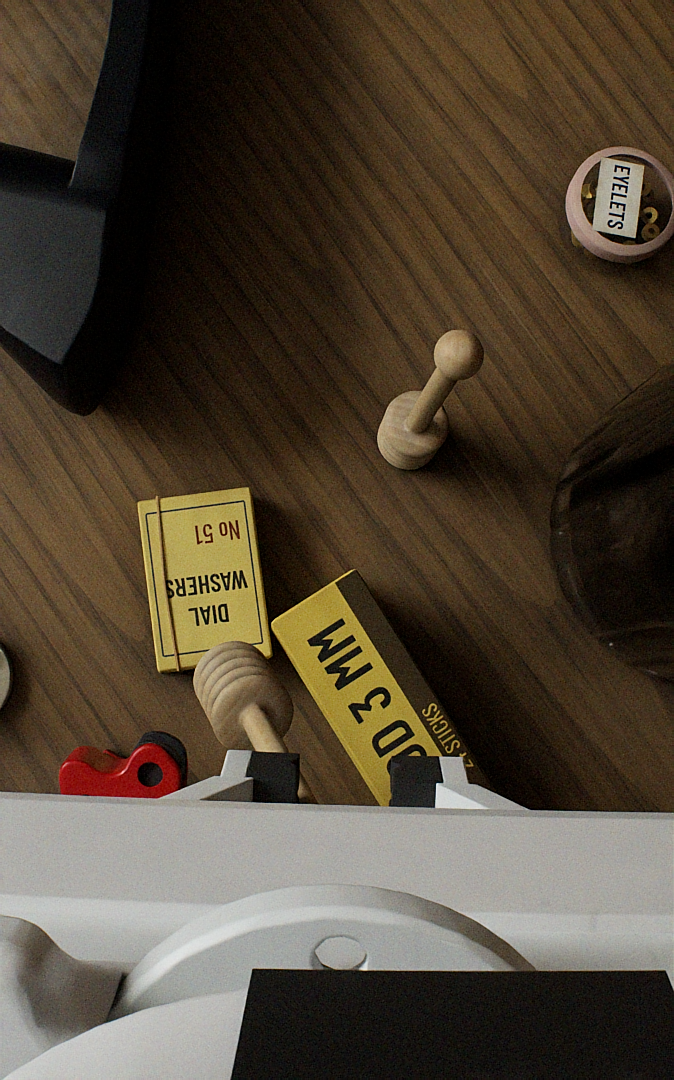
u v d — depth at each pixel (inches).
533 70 16.94
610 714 16.00
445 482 16.23
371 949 5.53
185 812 7.77
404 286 16.50
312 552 16.05
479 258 16.59
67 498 15.98
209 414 16.19
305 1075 3.43
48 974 5.42
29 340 14.11
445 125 16.78
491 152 16.77
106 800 7.95
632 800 15.89
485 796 8.99
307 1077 3.42
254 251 16.46
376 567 16.07
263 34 16.81
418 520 16.16
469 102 16.84
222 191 16.53
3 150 14.66
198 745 15.71
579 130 16.87
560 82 16.94
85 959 6.23
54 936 6.45
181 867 7.06
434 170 16.70
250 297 16.39
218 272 16.41
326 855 7.25
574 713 15.98
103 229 14.16
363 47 16.86
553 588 16.14
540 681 16.00
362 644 14.59
